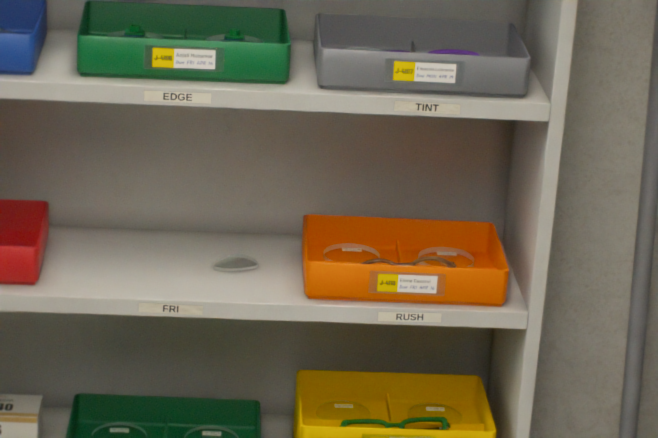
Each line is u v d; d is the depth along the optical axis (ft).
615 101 7.645
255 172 7.657
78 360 7.923
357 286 7.098
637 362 7.665
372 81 6.807
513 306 7.178
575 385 8.105
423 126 7.622
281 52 6.794
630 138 7.706
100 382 7.965
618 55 7.574
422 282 7.094
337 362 7.987
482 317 7.128
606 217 7.828
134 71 6.785
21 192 7.638
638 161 7.744
